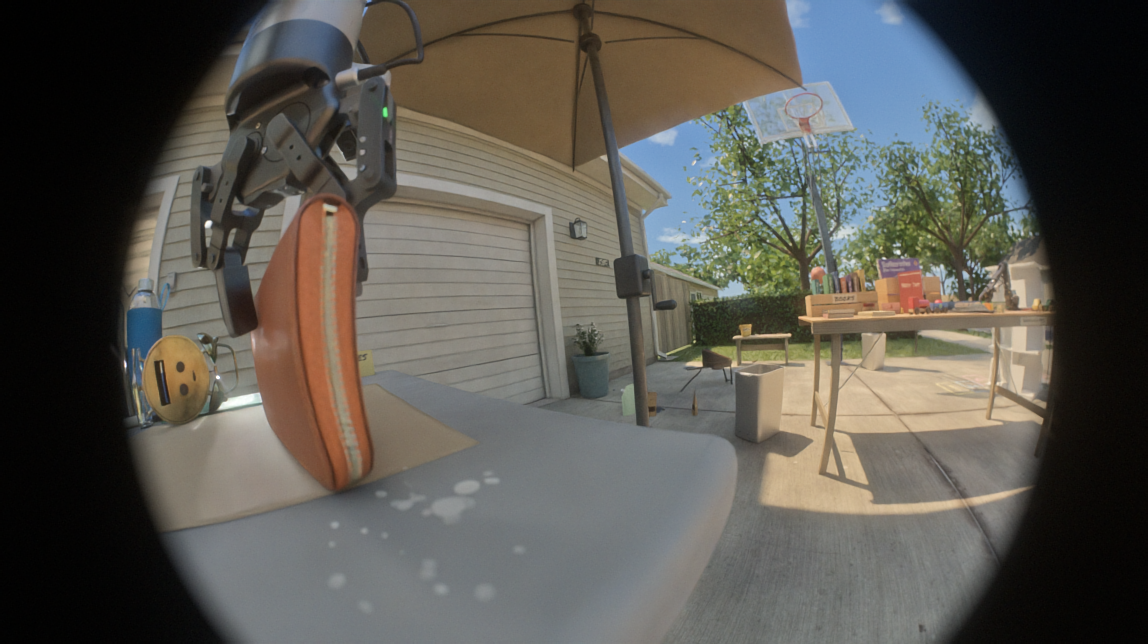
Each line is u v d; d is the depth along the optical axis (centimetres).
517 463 9.6
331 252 5.7
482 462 9.7
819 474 88.5
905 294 71.2
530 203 265.5
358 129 6.3
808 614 31.4
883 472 67.3
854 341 405.1
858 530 48.8
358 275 8.9
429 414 16.8
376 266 170.6
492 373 258.7
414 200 186.6
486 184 225.5
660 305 70.0
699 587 55.0
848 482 74.3
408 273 193.2
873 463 76.6
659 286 571.8
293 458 7.8
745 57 76.0
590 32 65.4
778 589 44.1
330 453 5.5
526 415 15.7
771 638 29.9
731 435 154.6
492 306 260.5
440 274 216.8
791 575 46.8
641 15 65.6
